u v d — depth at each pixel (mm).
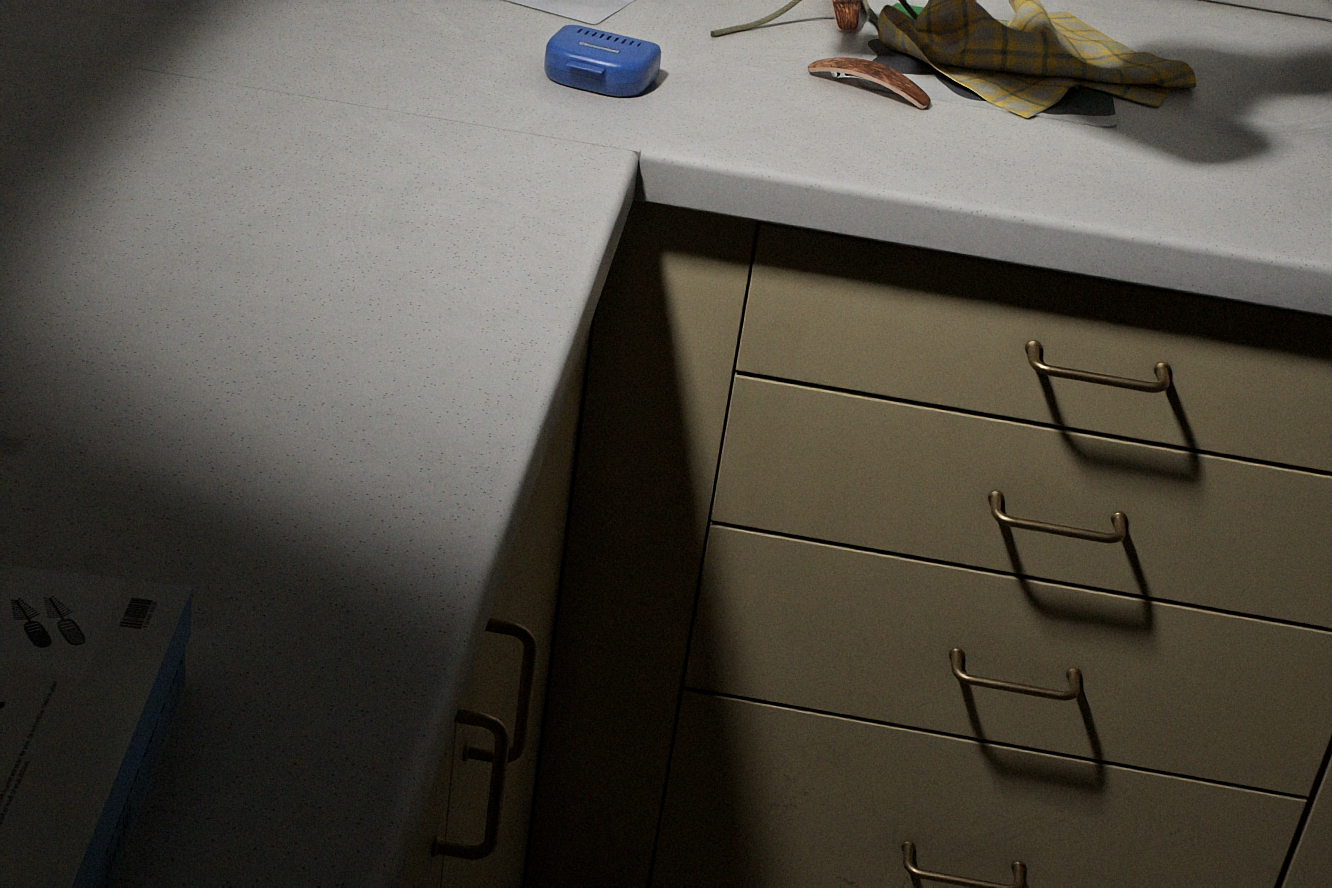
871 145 1561
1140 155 1609
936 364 1579
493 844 1163
